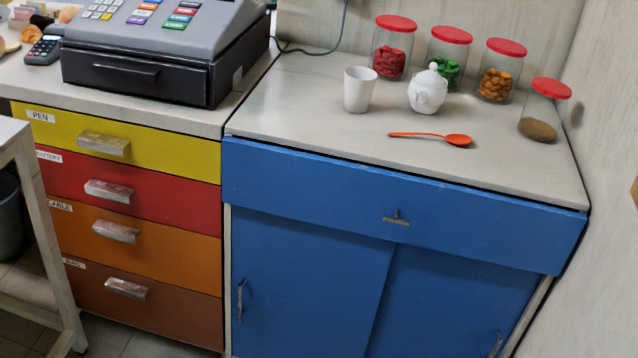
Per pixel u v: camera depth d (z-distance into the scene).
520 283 1.166
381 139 1.099
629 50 0.929
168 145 1.137
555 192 1.013
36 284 1.773
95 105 1.115
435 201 1.042
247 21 1.229
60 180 1.279
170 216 1.259
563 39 1.317
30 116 1.180
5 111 1.896
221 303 1.404
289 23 1.469
